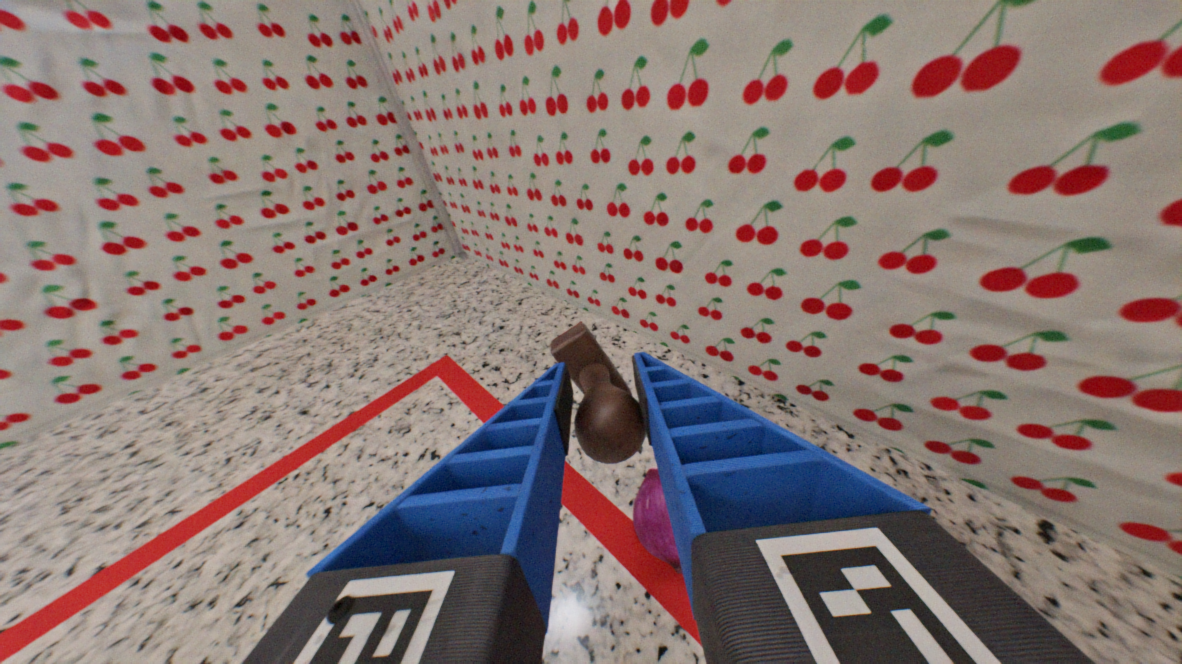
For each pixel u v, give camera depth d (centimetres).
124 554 28.9
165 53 38.8
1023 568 23.1
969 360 23.1
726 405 7.5
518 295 62.1
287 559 27.5
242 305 52.7
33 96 33.8
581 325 13.9
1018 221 18.0
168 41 38.7
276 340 55.8
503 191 52.0
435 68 45.7
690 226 32.4
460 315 57.8
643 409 9.2
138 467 36.5
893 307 24.4
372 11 48.2
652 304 43.1
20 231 36.0
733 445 6.7
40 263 37.6
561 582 24.7
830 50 19.1
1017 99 15.8
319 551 27.8
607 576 24.8
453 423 38.1
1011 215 18.0
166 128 40.8
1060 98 15.1
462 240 75.9
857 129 20.3
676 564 22.9
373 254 65.3
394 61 51.9
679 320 41.3
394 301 64.1
